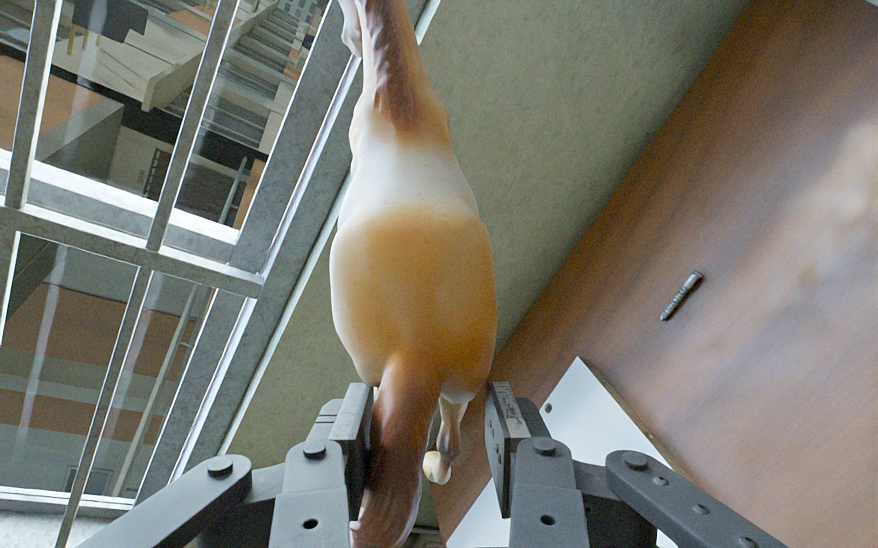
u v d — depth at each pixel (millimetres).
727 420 347
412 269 128
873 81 335
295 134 550
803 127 368
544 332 554
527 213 543
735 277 376
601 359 467
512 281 590
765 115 399
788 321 333
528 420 131
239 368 628
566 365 506
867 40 347
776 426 319
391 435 122
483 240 140
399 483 122
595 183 542
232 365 623
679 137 472
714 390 362
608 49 465
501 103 469
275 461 664
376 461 125
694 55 488
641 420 408
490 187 515
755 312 354
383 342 126
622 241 493
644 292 448
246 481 98
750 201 386
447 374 129
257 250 614
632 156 534
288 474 97
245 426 617
